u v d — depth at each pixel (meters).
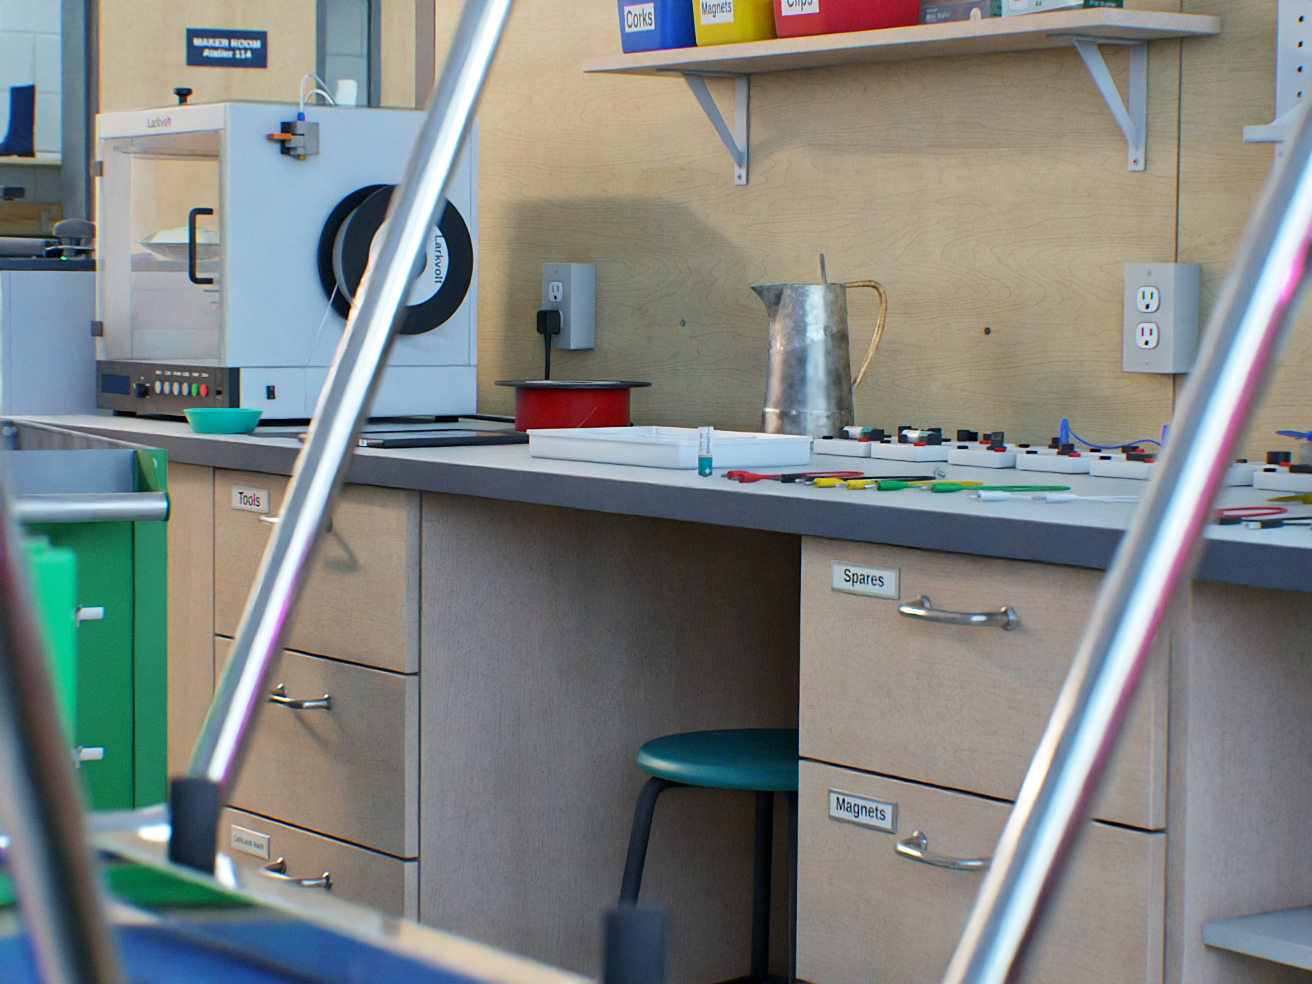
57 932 0.603
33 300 4.376
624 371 4.181
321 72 8.277
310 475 1.111
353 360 1.121
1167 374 3.339
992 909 0.756
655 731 3.601
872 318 3.746
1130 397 3.387
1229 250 3.259
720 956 3.676
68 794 0.599
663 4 3.804
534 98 4.342
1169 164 3.327
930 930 2.682
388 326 1.128
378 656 3.448
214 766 1.084
